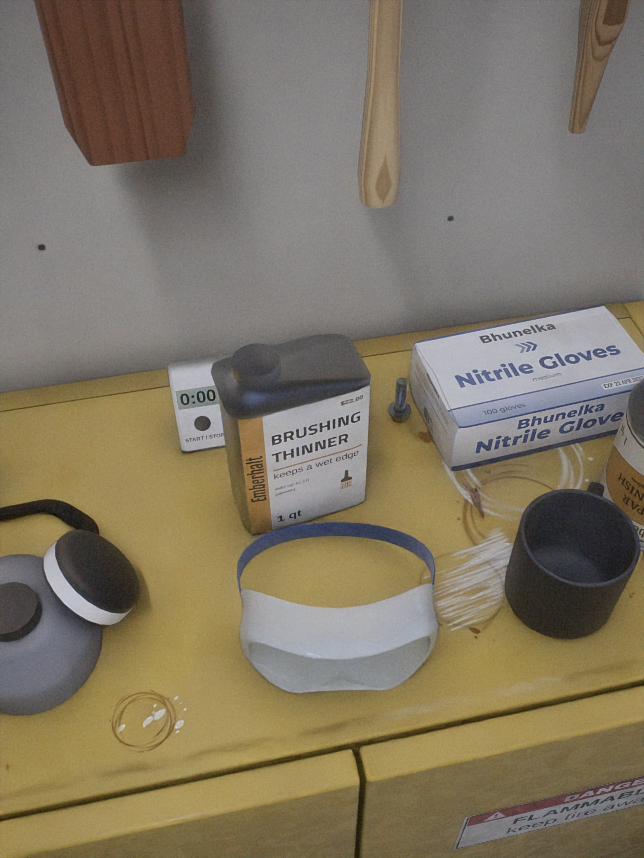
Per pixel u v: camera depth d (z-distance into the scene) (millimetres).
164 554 745
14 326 826
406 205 818
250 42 672
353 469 733
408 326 937
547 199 848
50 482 800
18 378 876
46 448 829
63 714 647
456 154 787
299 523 765
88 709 650
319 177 775
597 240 902
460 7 685
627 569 625
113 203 751
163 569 735
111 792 610
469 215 843
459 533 758
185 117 578
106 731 638
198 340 889
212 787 614
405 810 687
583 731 641
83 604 630
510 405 774
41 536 759
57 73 539
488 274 905
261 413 636
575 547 724
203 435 815
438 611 705
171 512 776
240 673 669
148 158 595
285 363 666
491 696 655
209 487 795
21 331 832
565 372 803
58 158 709
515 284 925
